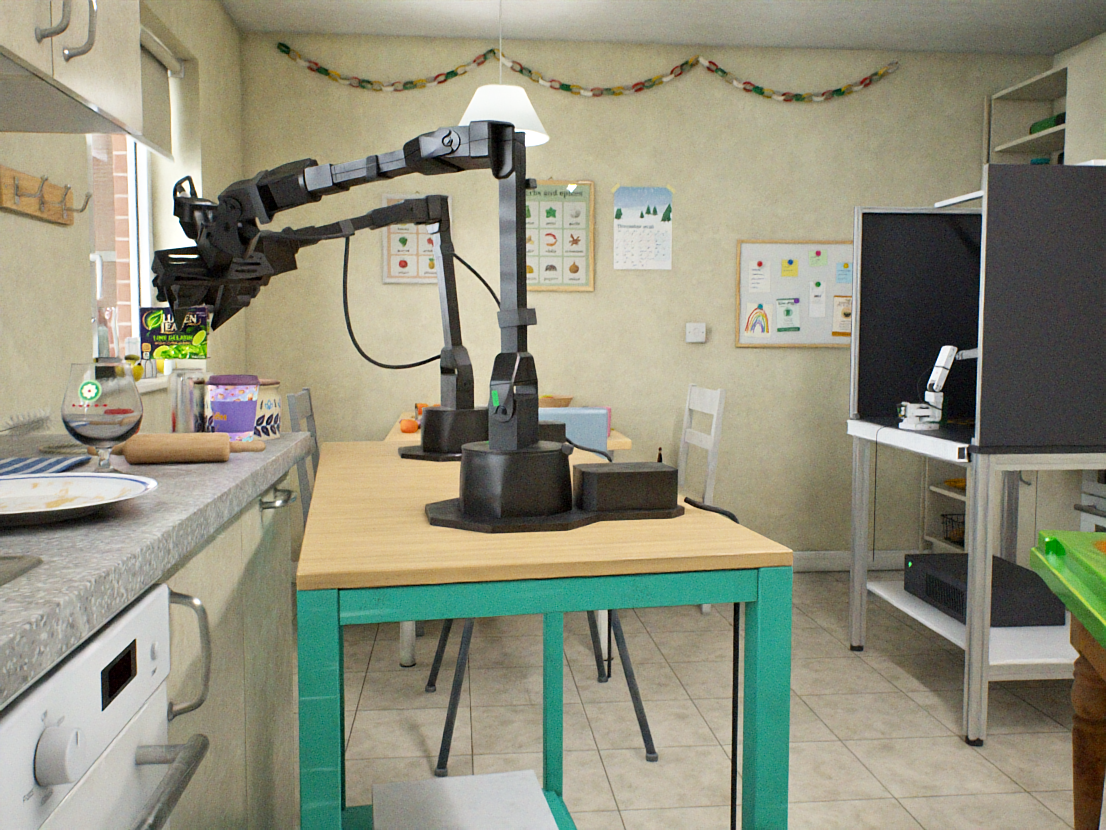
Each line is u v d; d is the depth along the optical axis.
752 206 4.386
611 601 0.935
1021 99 4.429
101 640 0.819
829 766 2.488
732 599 0.961
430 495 1.291
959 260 3.379
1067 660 2.613
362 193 4.220
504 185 1.108
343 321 4.250
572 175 4.300
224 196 1.196
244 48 4.132
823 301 4.437
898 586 3.354
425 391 4.305
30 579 0.738
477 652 3.371
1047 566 1.550
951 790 2.358
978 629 2.584
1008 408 2.532
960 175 4.468
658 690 3.015
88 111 1.586
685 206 4.357
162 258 1.233
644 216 4.341
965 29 4.085
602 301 4.351
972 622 2.592
